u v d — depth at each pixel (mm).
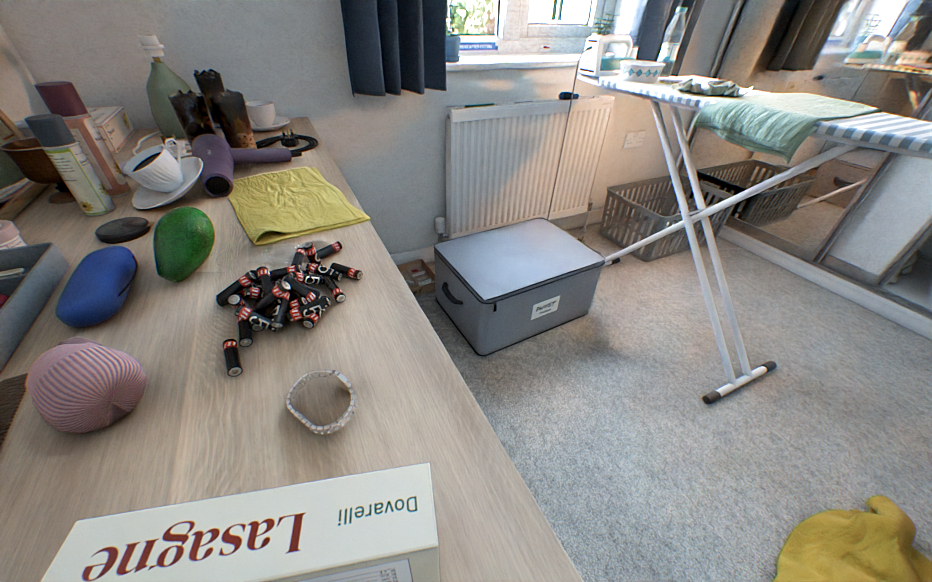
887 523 887
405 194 1666
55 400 303
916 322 1574
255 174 854
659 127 1310
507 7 1603
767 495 1026
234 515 199
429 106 1496
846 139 838
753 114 942
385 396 375
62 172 621
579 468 1074
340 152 1445
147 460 317
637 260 1992
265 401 367
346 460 321
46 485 299
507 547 272
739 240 2134
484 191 1730
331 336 441
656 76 1277
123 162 811
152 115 1035
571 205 2035
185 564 181
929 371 1406
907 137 764
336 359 413
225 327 449
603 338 1507
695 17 1670
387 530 195
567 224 2225
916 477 1076
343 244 612
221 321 457
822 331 1572
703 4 1799
